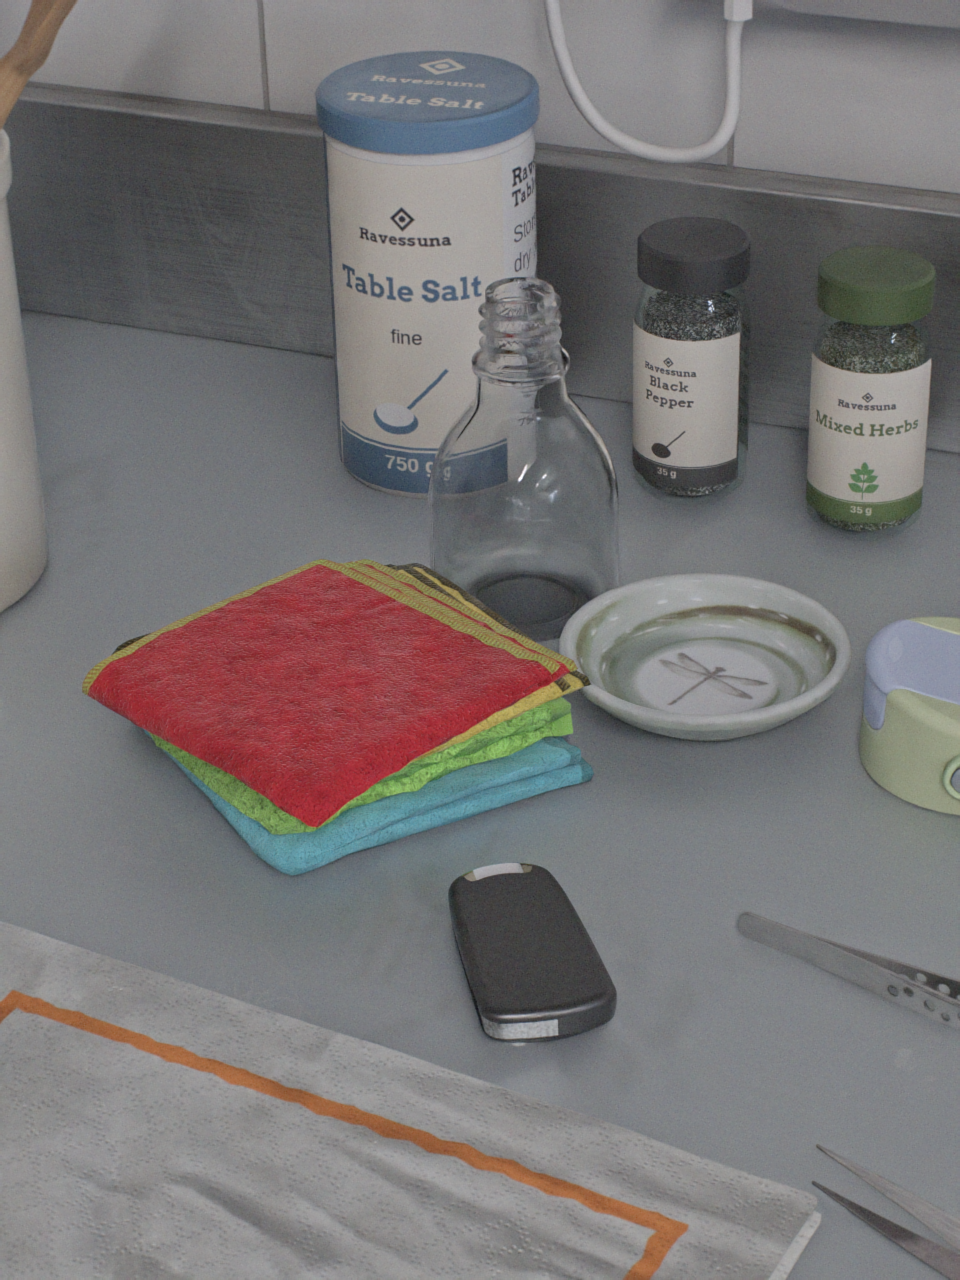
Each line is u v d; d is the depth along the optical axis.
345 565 0.924
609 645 0.924
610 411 1.107
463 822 0.856
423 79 1.004
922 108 1.019
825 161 1.044
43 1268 0.686
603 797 0.867
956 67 1.006
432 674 0.855
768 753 0.886
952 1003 0.757
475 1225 0.695
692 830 0.850
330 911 0.817
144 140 1.140
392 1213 0.700
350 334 1.024
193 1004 0.776
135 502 1.048
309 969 0.793
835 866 0.831
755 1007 0.773
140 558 1.009
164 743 0.875
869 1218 0.695
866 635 0.949
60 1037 0.765
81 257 1.182
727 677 0.911
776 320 1.068
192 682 0.858
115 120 1.141
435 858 0.840
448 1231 0.694
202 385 1.137
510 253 1.005
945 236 1.024
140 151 1.144
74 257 1.183
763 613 0.934
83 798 0.873
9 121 1.162
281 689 0.850
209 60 1.127
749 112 1.046
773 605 0.932
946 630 0.885
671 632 0.934
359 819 0.836
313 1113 0.734
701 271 0.983
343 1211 0.702
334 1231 0.695
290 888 0.828
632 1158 0.716
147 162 1.145
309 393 1.128
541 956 0.771
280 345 1.164
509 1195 0.704
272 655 0.869
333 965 0.795
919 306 0.962
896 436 0.982
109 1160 0.720
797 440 1.081
